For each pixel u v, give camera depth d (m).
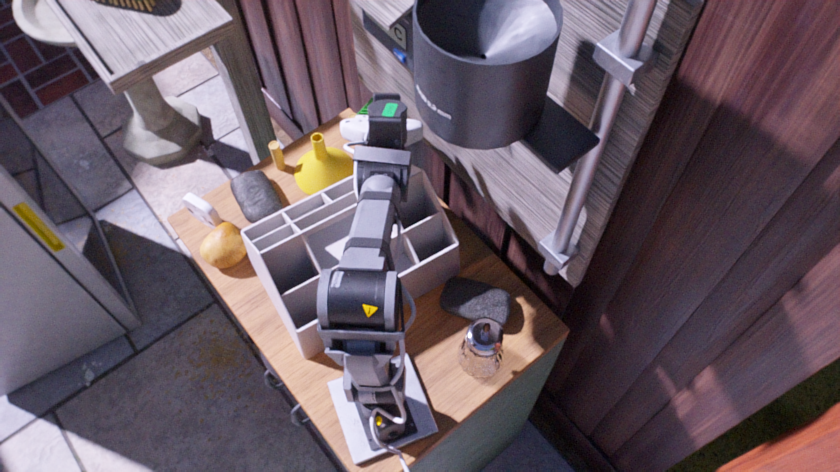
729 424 1.137
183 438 1.878
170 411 1.918
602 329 1.317
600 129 0.746
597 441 1.711
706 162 0.830
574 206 0.883
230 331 2.049
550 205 0.998
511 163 1.021
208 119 2.486
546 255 1.011
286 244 1.032
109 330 1.965
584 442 1.760
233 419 1.908
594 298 1.292
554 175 0.941
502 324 1.143
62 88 2.566
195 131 2.394
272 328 1.156
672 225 0.955
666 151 0.892
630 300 1.168
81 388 1.955
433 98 0.695
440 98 0.685
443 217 1.119
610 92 0.696
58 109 2.510
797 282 0.823
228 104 2.525
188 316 2.074
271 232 1.086
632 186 0.996
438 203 1.103
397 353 1.134
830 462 0.879
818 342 0.849
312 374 1.114
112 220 2.254
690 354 1.127
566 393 1.676
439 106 0.696
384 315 0.698
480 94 0.657
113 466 1.836
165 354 2.008
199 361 1.997
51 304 1.736
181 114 2.399
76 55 2.658
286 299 1.042
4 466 1.831
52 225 1.556
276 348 1.137
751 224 0.828
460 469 1.486
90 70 2.615
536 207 1.036
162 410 1.919
